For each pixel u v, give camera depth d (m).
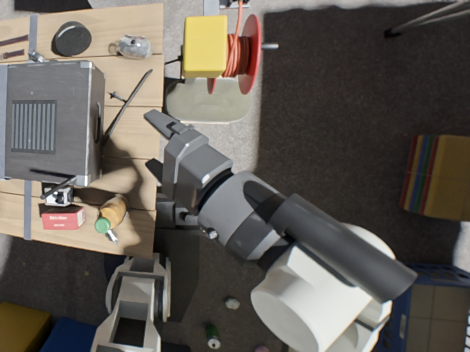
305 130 1.192
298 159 1.207
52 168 0.655
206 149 0.325
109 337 0.648
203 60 0.650
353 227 0.236
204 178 0.300
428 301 0.969
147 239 0.735
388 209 1.091
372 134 1.101
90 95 0.619
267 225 0.246
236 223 0.265
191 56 0.659
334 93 1.144
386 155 1.086
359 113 1.115
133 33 0.722
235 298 1.322
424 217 1.046
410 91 1.046
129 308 0.771
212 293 1.359
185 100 1.267
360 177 1.123
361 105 1.110
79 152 0.631
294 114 1.204
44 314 1.660
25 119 0.671
